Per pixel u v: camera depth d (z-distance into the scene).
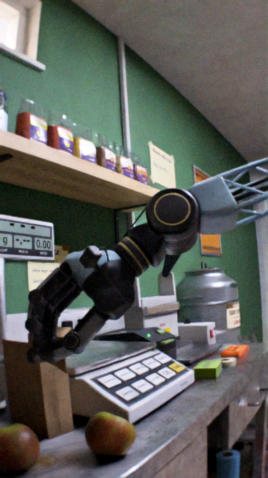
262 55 2.027
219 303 1.727
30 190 1.215
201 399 0.767
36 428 0.588
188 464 0.616
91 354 0.812
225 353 1.182
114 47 1.805
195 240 0.607
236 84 2.416
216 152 3.101
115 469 0.454
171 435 0.574
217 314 1.722
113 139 1.698
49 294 0.538
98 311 0.538
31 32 1.315
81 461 0.483
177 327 1.451
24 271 1.155
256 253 3.983
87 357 0.775
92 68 1.606
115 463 0.475
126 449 0.491
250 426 1.580
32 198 1.220
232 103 2.717
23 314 1.053
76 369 0.668
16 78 1.185
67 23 1.464
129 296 0.541
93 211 1.509
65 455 0.504
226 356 1.179
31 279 1.176
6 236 0.878
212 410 0.722
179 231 0.548
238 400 0.907
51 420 0.581
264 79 2.326
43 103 1.302
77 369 0.670
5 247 0.873
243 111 2.857
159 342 1.032
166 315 1.387
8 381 0.639
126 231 1.708
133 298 0.551
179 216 0.553
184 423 0.627
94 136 1.569
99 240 1.523
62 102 1.400
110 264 0.533
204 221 0.577
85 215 1.461
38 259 0.975
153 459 0.499
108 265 0.531
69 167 1.014
